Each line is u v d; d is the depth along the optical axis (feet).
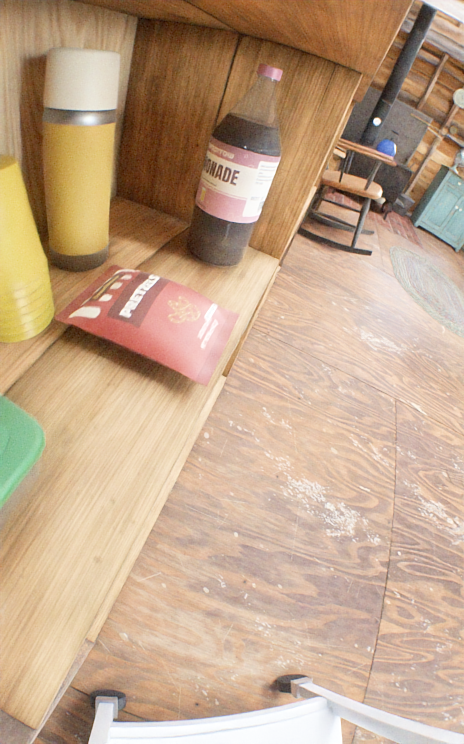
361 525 2.632
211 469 2.653
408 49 5.802
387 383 4.015
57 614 0.589
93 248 1.316
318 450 3.056
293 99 1.237
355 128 10.181
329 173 5.925
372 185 5.739
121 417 0.988
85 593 0.643
